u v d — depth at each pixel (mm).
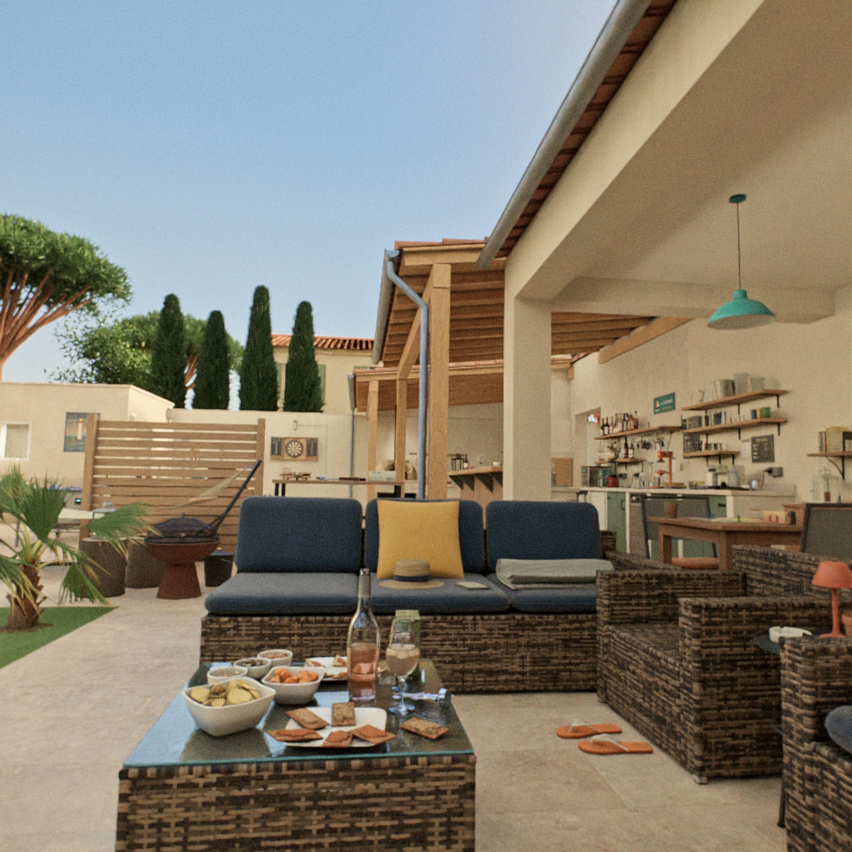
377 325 7299
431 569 3116
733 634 1979
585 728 2318
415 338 6849
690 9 2264
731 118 2431
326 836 1206
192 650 3337
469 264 5496
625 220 3376
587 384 10655
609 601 2609
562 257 3938
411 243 5040
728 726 2051
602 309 5075
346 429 15804
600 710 2548
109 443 6911
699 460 7088
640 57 2671
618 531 7812
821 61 2391
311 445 15573
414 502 3348
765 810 1776
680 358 7574
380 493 15660
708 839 1624
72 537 9532
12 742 2141
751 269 4661
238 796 1192
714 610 1978
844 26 2209
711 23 2122
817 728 1436
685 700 2011
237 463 7053
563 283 4443
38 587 3860
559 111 2981
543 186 3837
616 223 3417
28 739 2168
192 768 1185
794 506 4920
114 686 2737
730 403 6371
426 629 2691
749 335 6238
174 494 6943
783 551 2554
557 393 11492
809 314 5114
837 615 1866
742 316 3446
